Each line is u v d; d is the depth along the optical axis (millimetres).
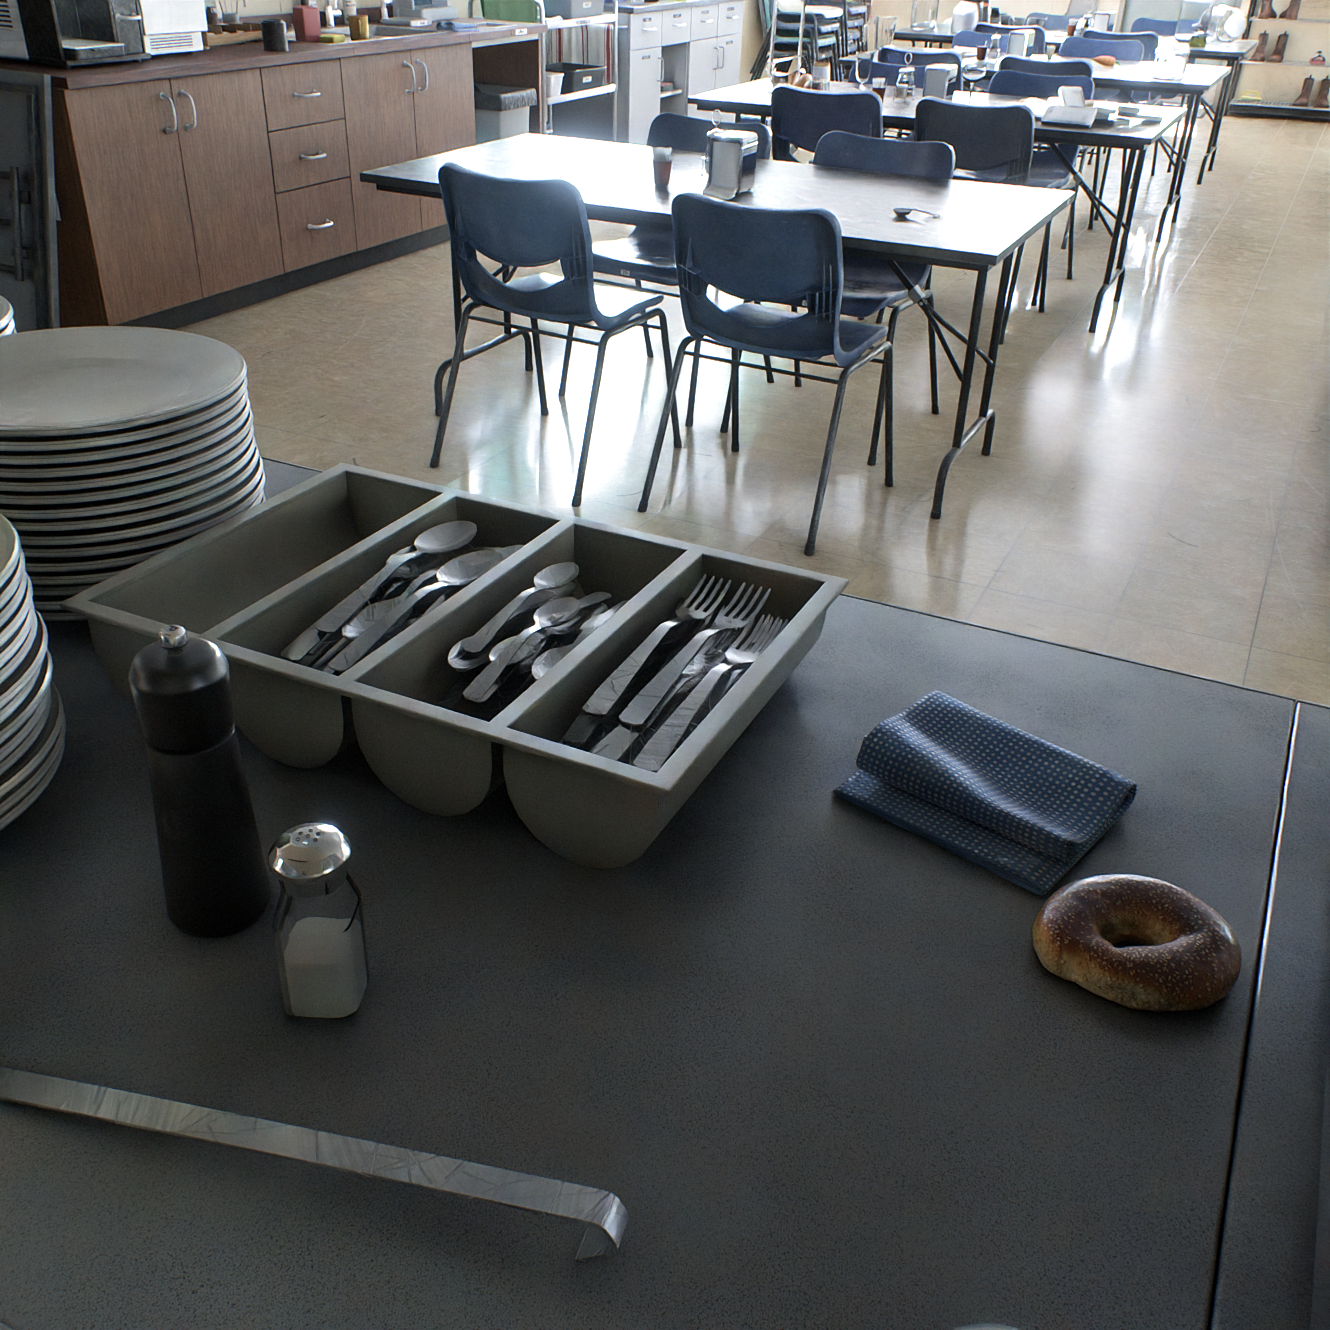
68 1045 660
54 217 4242
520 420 4157
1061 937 718
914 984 713
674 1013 689
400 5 6321
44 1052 656
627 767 739
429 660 886
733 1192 595
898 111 5120
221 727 680
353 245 5567
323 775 866
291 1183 593
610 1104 636
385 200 5685
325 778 863
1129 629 3047
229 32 5197
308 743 856
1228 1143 628
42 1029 669
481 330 5007
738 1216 584
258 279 5115
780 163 4036
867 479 3807
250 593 1030
